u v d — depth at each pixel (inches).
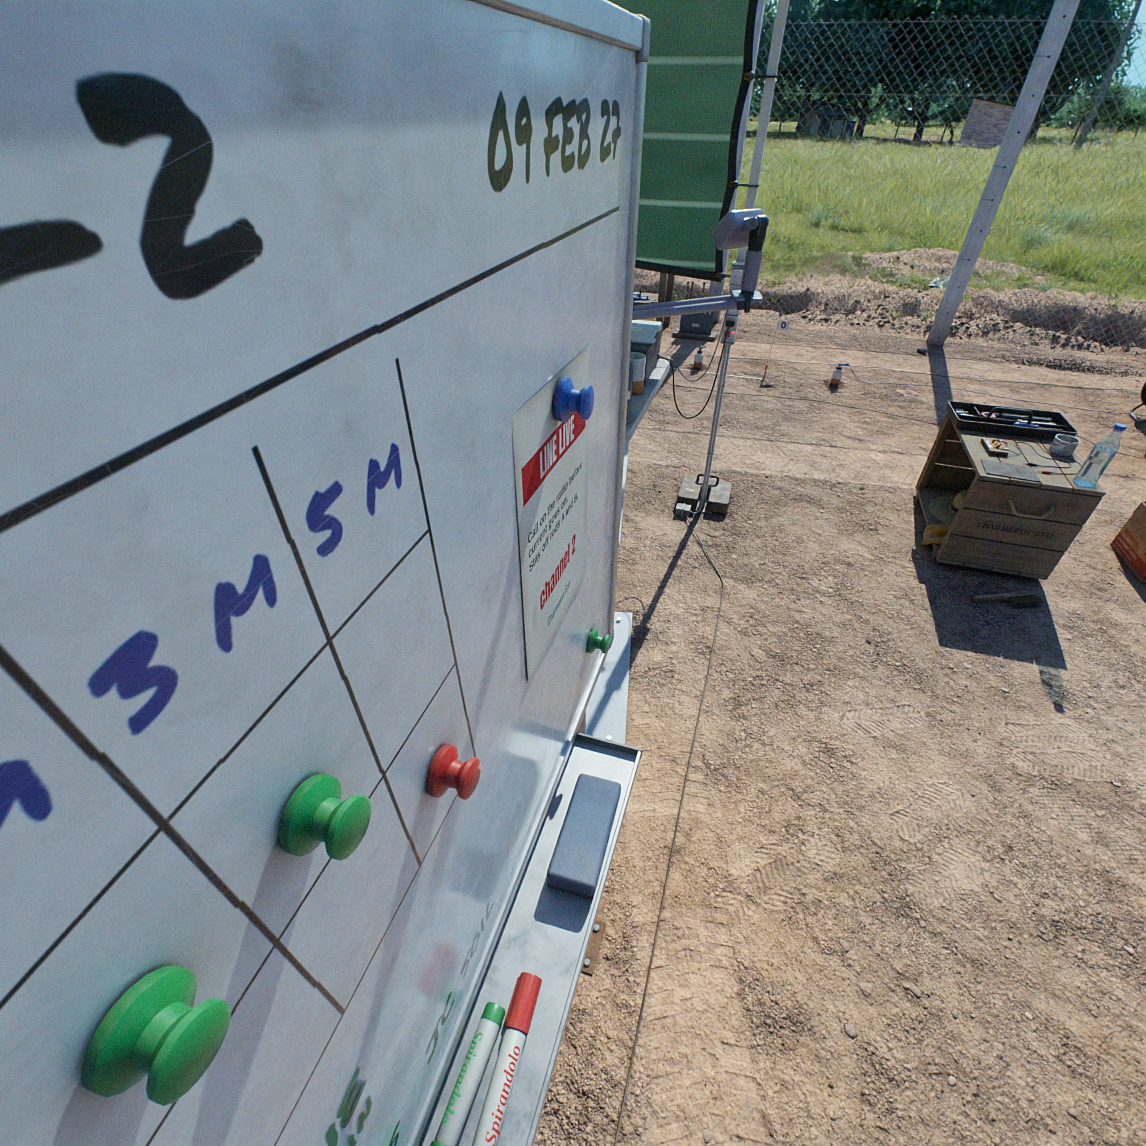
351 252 6.78
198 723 6.04
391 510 8.73
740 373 170.43
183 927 6.39
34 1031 5.01
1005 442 97.34
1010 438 98.37
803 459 129.86
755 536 106.79
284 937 8.24
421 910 13.04
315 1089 9.99
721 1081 47.37
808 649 85.06
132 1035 5.64
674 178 81.11
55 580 4.45
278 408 6.22
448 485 10.29
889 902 58.16
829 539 106.35
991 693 78.94
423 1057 15.21
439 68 7.62
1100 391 163.96
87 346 4.33
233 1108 7.91
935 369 175.89
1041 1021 50.70
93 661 4.85
